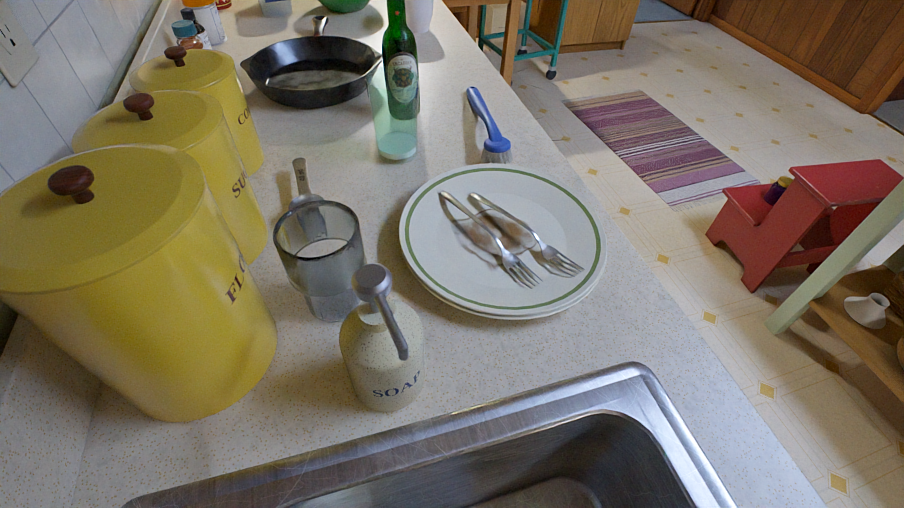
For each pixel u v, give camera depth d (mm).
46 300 251
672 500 386
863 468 1254
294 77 839
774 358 1502
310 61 887
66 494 339
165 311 298
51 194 290
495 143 656
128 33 698
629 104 2666
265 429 394
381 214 593
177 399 362
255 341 400
